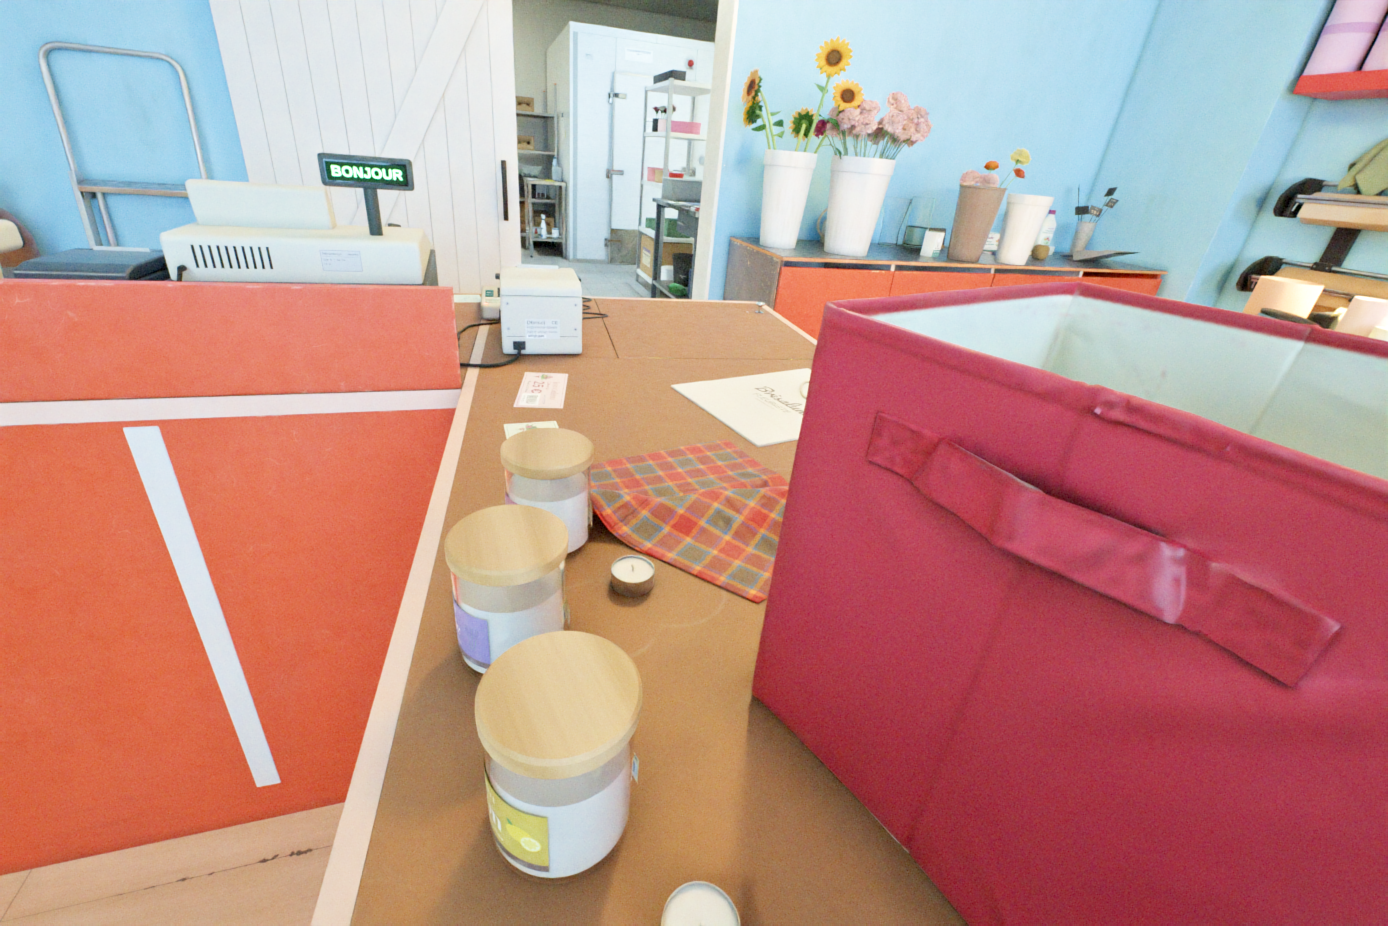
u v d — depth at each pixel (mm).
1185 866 207
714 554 567
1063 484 220
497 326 1209
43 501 797
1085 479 212
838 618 333
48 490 793
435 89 2320
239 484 862
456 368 879
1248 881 192
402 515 958
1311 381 347
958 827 293
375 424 880
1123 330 420
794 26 2660
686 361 1101
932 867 313
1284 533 170
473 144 2454
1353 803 168
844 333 287
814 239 3149
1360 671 162
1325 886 176
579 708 284
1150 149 3195
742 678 437
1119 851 226
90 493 810
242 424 826
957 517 258
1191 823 203
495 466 690
